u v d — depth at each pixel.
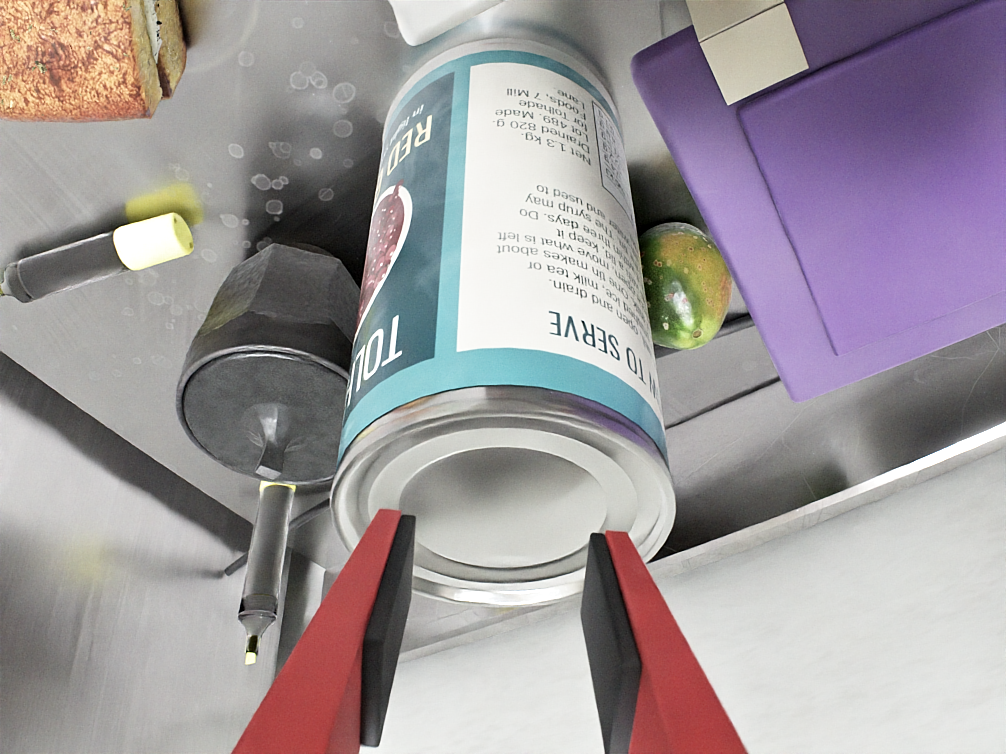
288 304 0.350
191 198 0.375
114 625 0.480
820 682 0.398
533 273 0.244
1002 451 0.395
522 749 0.482
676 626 0.084
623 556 0.101
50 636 0.440
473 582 0.289
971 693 0.349
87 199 0.373
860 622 0.400
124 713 0.463
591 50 0.324
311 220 0.387
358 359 0.258
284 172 0.366
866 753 0.366
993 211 0.241
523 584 0.290
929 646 0.372
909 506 0.414
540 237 0.256
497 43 0.318
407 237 0.267
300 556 0.701
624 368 0.240
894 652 0.382
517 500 0.251
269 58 0.325
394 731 0.546
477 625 0.512
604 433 0.221
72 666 0.445
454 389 0.221
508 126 0.286
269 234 0.392
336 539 0.593
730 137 0.230
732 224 0.252
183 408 0.355
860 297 0.270
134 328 0.437
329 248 0.399
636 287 0.275
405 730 0.541
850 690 0.386
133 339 0.443
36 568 0.447
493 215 0.259
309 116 0.346
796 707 0.399
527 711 0.494
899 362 0.297
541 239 0.255
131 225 0.374
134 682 0.477
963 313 0.278
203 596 0.548
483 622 0.510
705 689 0.072
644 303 0.279
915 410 0.406
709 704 0.070
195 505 0.570
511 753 0.485
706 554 0.447
